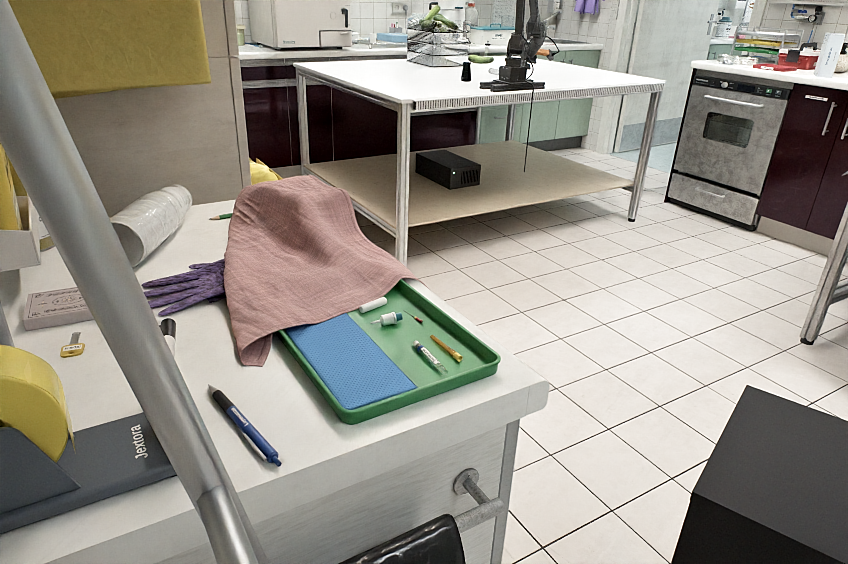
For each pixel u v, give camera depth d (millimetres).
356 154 4254
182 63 994
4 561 418
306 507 532
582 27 5100
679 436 1919
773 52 3547
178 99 1113
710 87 3603
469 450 620
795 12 3658
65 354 642
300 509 529
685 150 3827
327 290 775
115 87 953
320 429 551
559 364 2266
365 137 4238
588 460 1809
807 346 2437
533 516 1611
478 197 3282
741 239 3480
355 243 916
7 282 791
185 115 1130
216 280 792
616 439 1897
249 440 526
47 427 437
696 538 1022
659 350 2376
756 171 3461
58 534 439
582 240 3394
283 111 3868
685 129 3797
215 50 1112
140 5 940
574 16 5151
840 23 3470
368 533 589
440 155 3591
